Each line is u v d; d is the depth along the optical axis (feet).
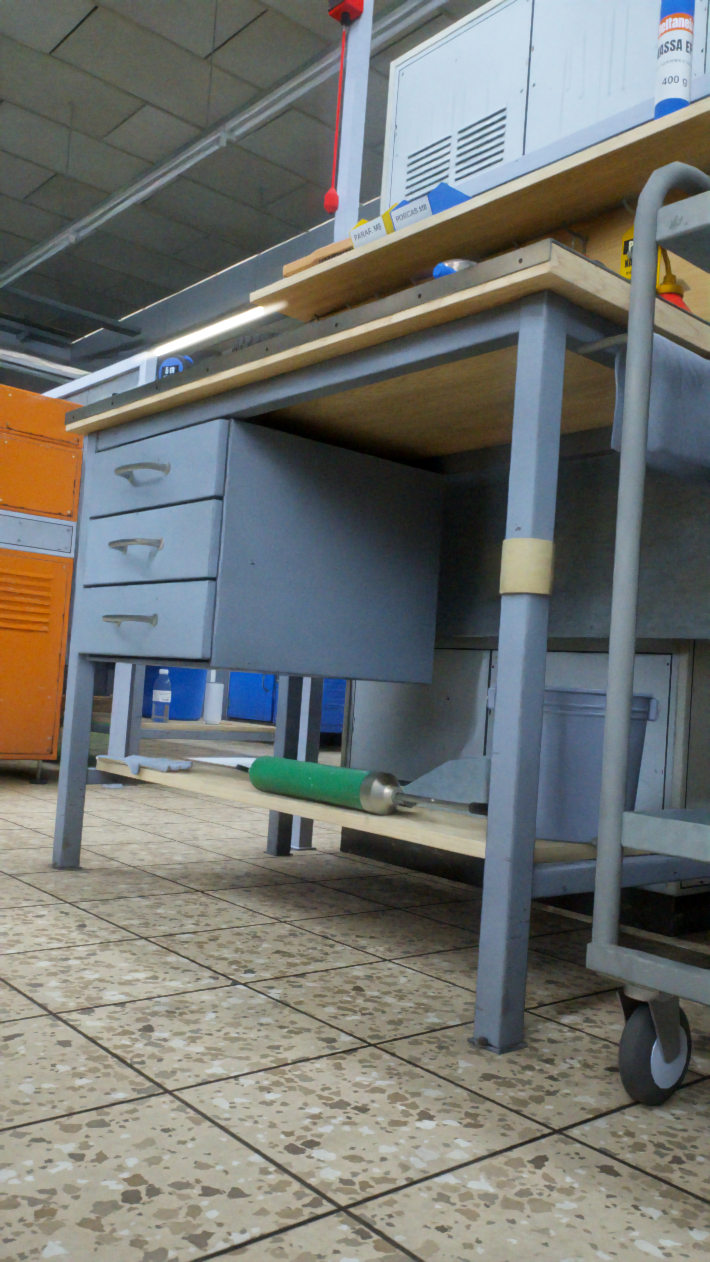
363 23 8.130
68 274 28.128
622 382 3.839
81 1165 2.599
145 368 11.221
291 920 5.454
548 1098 3.256
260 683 20.680
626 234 5.578
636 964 3.120
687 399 3.808
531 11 7.068
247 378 5.163
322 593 5.819
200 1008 3.898
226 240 25.159
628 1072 3.178
